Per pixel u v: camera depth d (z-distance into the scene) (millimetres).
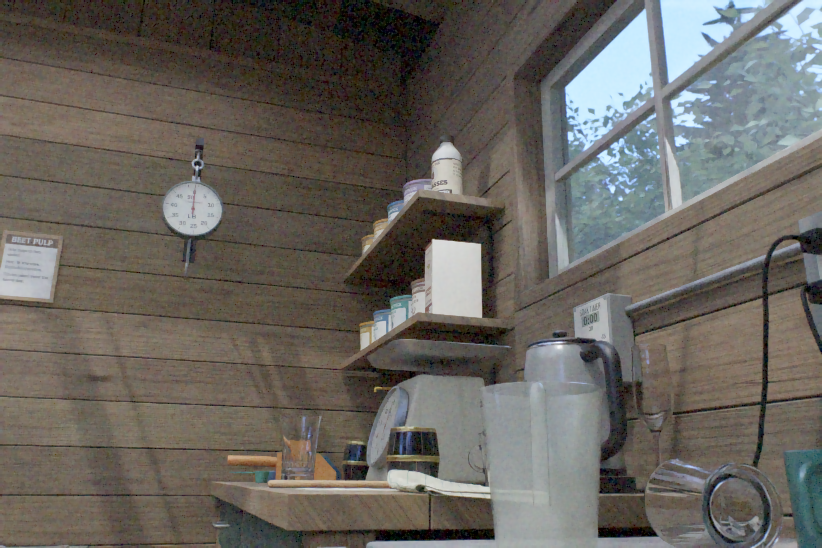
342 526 732
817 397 887
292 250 2490
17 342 2132
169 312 2298
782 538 819
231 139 2528
